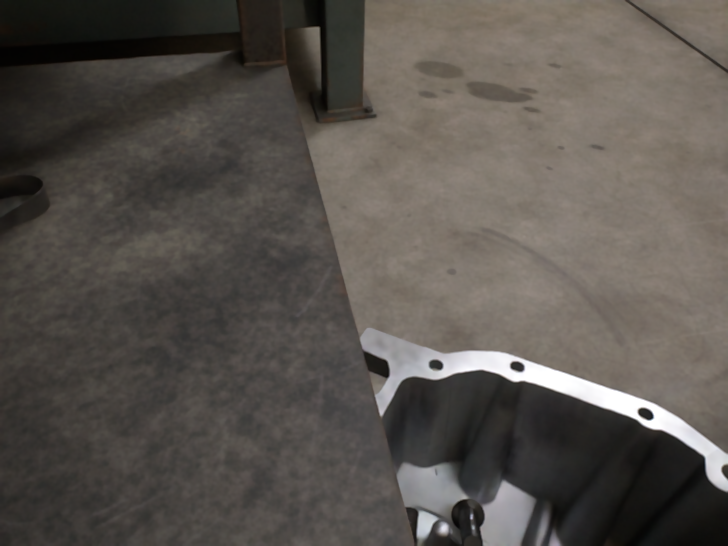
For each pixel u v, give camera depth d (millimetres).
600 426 358
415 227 654
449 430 401
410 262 614
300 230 357
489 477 400
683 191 711
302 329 302
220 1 744
